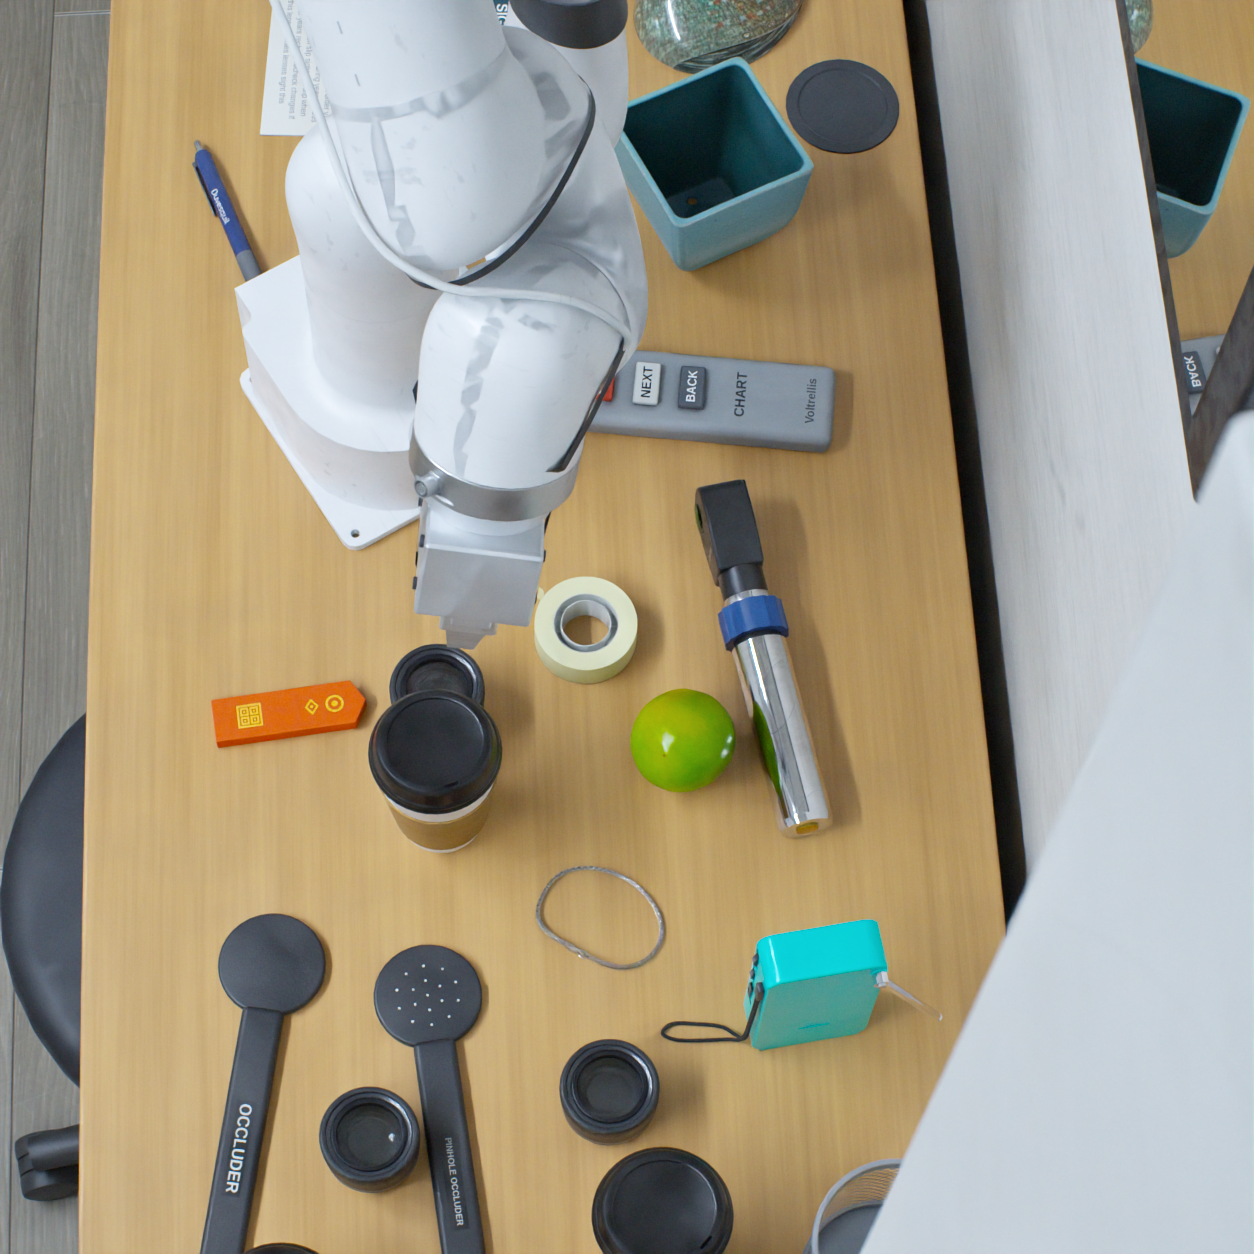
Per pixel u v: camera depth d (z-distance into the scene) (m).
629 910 1.542
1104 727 0.155
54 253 2.584
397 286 1.456
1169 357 1.194
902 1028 1.517
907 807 1.568
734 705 1.591
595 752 1.579
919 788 1.572
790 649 1.605
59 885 1.754
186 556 1.623
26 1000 1.734
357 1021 1.516
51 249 2.586
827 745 1.582
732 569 1.591
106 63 2.669
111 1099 1.496
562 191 1.307
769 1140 1.492
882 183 1.729
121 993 1.520
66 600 2.446
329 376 1.563
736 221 1.639
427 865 1.551
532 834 1.559
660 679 1.597
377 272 1.438
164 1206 1.474
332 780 1.570
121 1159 1.483
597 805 1.566
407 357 1.523
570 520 1.635
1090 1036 0.161
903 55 1.767
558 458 1.316
